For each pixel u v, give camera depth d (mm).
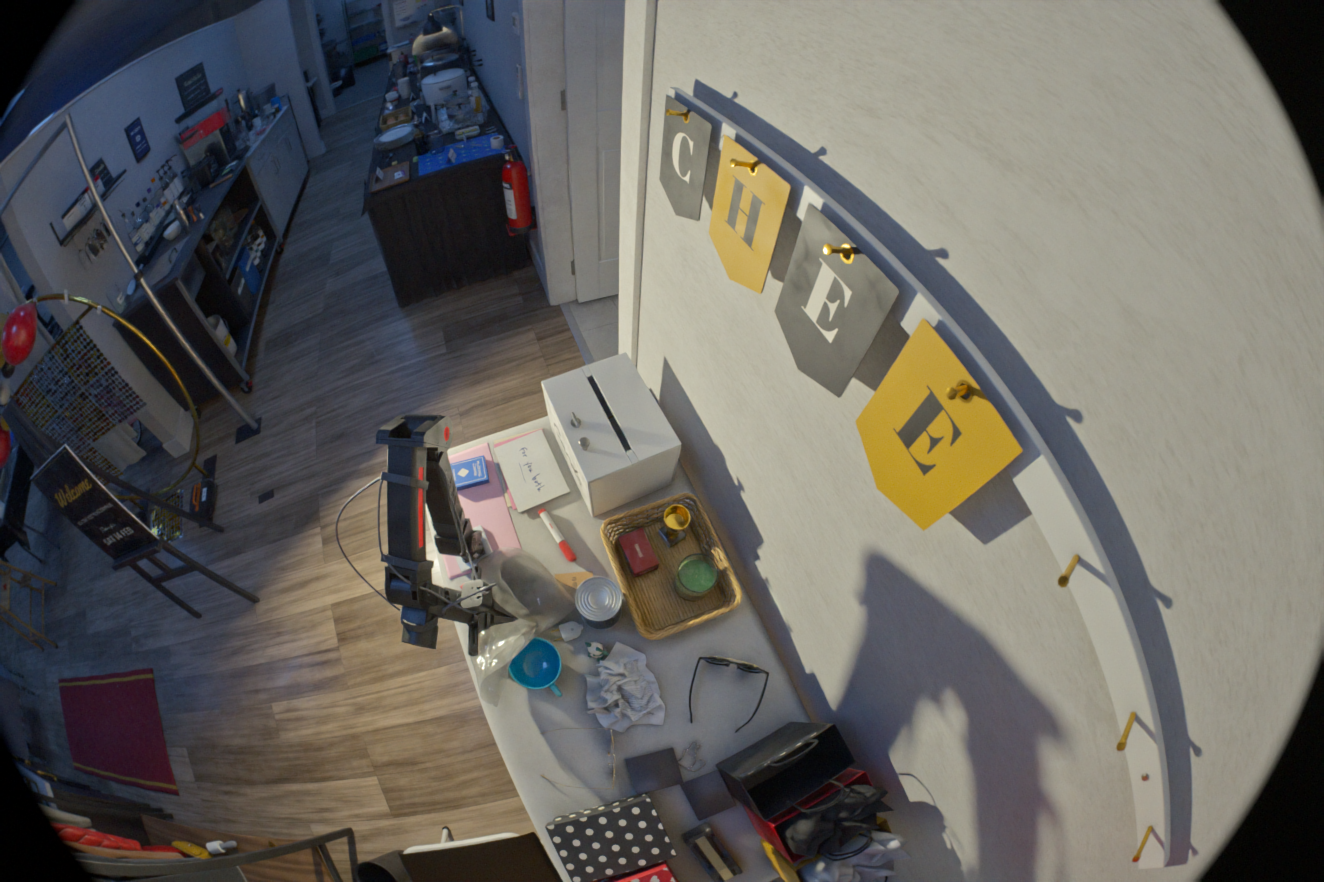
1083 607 223
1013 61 171
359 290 2482
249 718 1184
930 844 471
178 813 728
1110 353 199
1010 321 280
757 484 824
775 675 868
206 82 1729
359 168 3447
